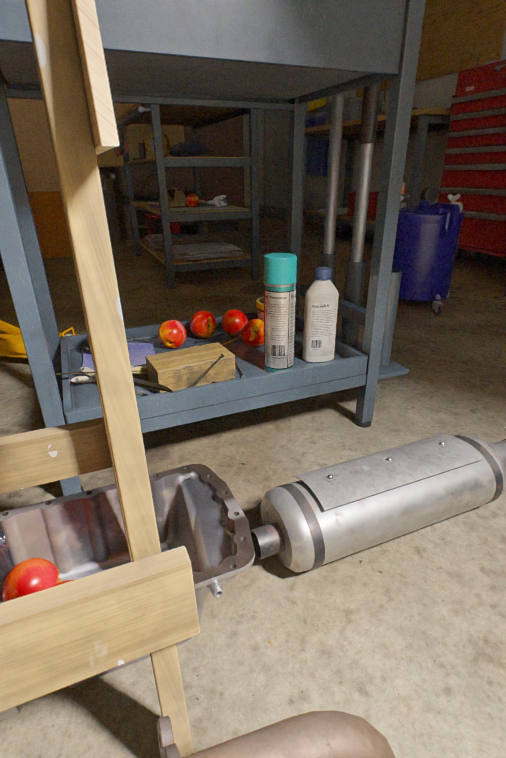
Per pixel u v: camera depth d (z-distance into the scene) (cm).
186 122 273.3
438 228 165.8
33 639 29.8
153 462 89.3
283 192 518.7
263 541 60.5
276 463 88.7
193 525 59.1
